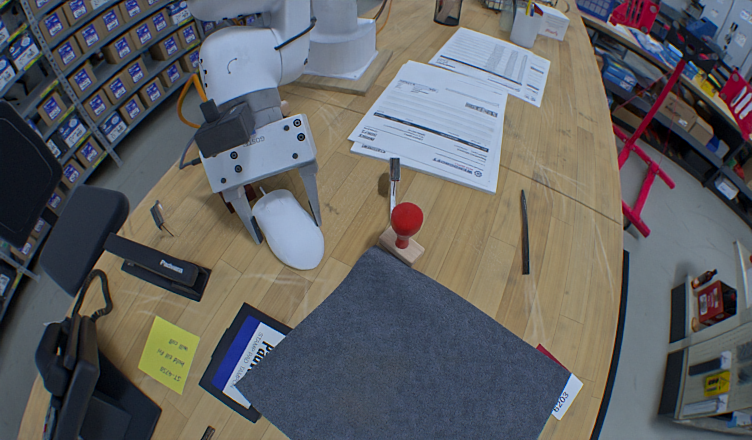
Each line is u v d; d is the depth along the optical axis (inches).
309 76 21.03
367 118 18.63
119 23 47.61
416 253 13.44
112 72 52.98
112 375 9.76
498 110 19.60
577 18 38.31
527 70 23.79
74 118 48.18
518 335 11.99
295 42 10.67
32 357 36.11
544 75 23.69
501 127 18.65
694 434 28.40
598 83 24.49
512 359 11.27
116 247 11.40
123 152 71.25
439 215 15.25
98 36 43.48
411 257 13.34
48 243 29.46
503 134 18.68
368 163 17.01
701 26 78.06
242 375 10.43
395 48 24.59
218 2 7.78
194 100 82.39
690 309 39.78
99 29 42.62
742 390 15.37
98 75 52.18
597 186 16.64
